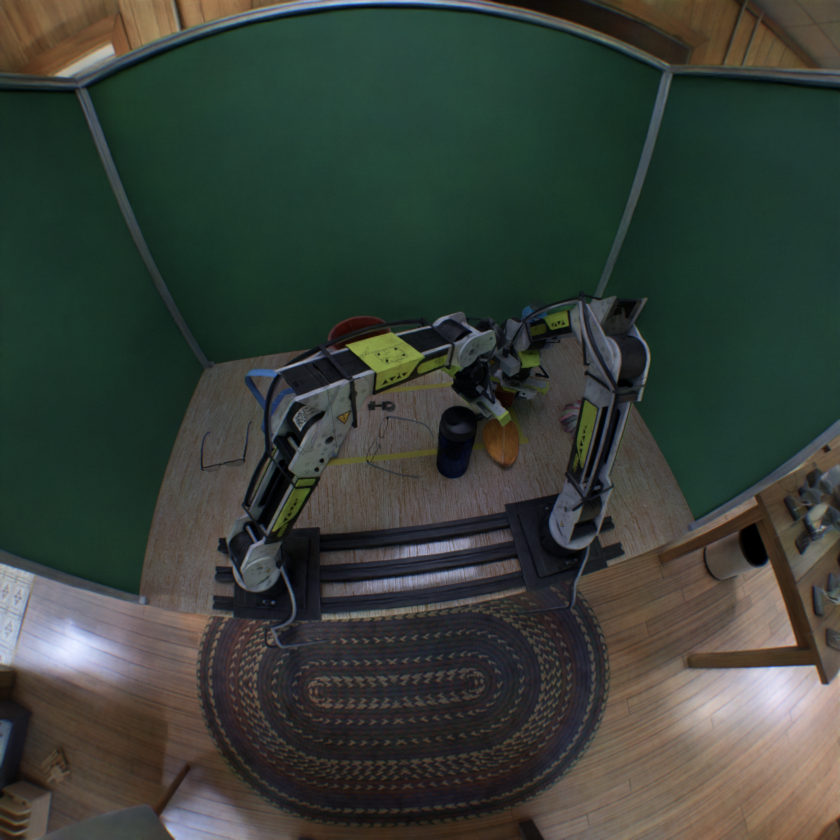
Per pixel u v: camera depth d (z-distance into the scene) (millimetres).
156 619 953
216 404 800
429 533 579
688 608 1073
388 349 372
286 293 776
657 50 506
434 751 769
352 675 958
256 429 751
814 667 646
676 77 331
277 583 438
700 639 959
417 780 682
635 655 975
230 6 338
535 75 403
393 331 958
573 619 1108
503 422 561
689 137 394
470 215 688
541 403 835
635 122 471
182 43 214
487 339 467
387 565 538
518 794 626
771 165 250
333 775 666
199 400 808
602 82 399
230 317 789
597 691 892
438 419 790
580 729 792
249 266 684
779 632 853
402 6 269
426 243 738
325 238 677
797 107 154
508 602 1170
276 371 301
